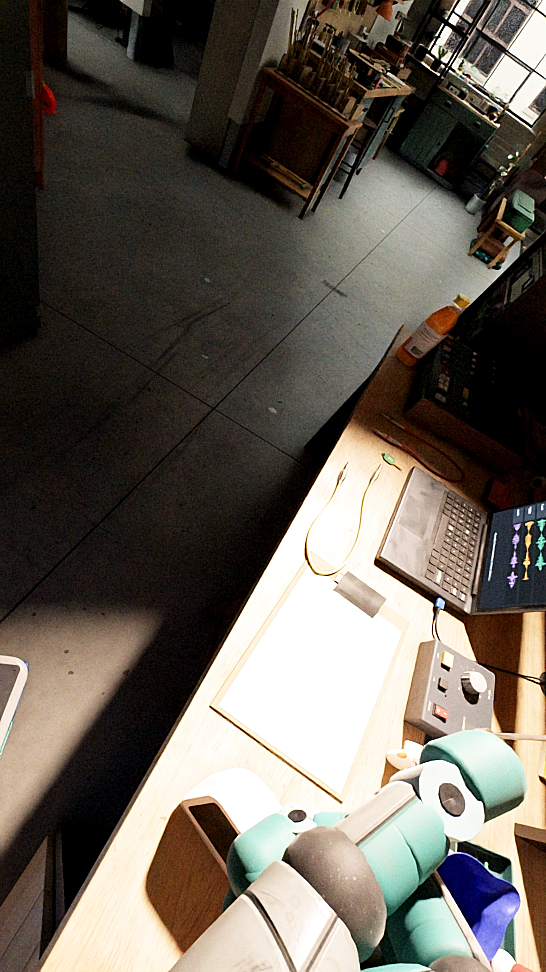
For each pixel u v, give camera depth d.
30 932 0.545
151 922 0.423
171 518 1.518
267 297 2.596
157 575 1.385
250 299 2.508
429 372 1.127
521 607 0.725
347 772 0.569
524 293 1.250
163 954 0.415
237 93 2.998
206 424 1.830
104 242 2.248
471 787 0.120
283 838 0.137
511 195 5.061
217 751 0.526
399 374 1.212
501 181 5.530
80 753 1.062
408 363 1.246
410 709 0.645
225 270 2.574
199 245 2.613
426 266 4.041
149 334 1.998
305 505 0.803
